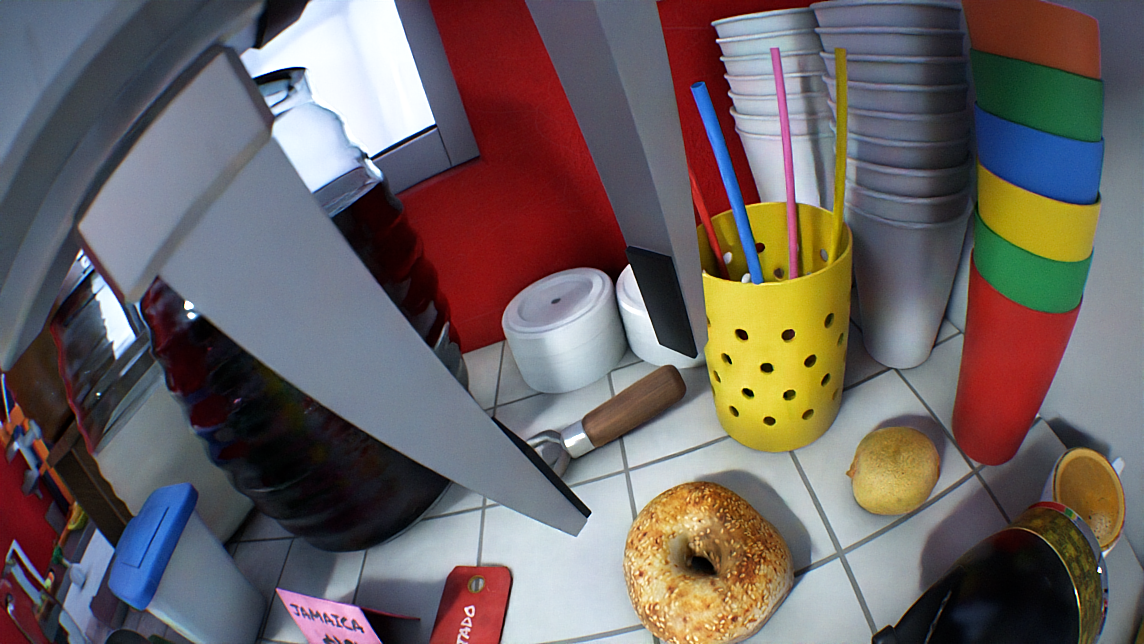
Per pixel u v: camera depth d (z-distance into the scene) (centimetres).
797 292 20.0
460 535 29.1
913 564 16.8
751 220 28.6
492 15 33.6
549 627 21.8
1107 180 9.7
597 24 6.0
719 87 38.5
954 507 17.8
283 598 21.0
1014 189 11.4
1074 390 15.8
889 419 24.8
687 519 21.9
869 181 21.5
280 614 25.2
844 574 18.5
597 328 37.2
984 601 8.3
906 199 19.6
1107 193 10.0
